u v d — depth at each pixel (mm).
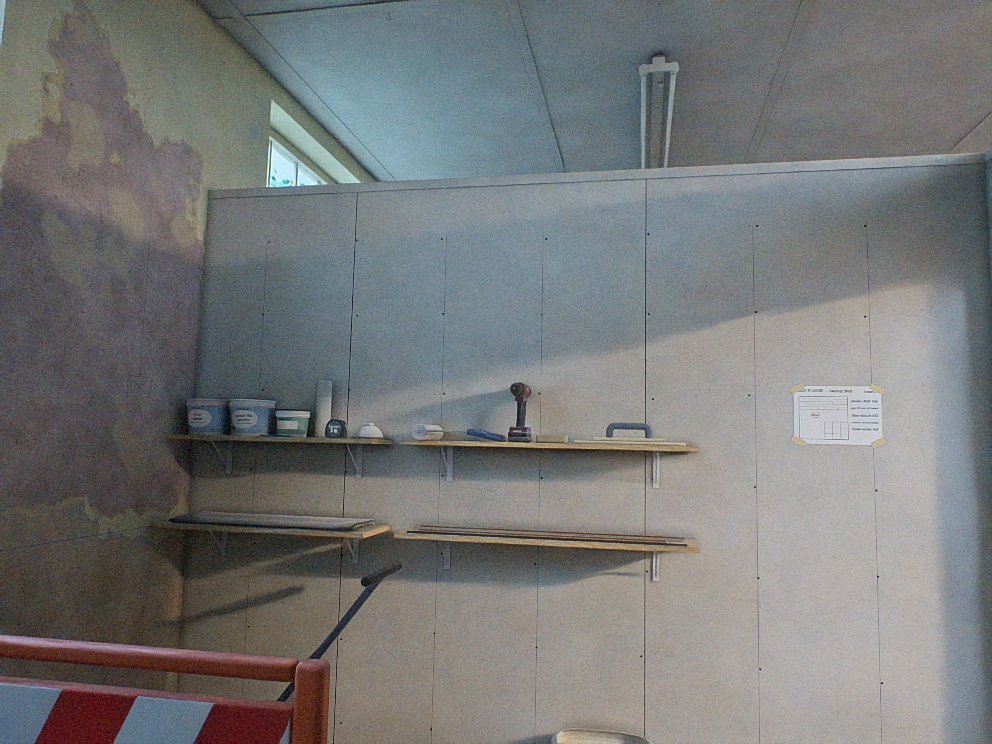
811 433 2700
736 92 3914
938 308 2663
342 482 3031
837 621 2620
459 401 2971
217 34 3360
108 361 2680
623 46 3488
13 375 2275
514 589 2850
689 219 2869
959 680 2527
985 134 4357
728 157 4792
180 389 3098
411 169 5135
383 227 3113
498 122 4349
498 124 4376
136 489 2830
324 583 3001
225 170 3428
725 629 2689
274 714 1171
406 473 2982
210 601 3088
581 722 2752
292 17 3296
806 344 2737
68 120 2490
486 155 4853
